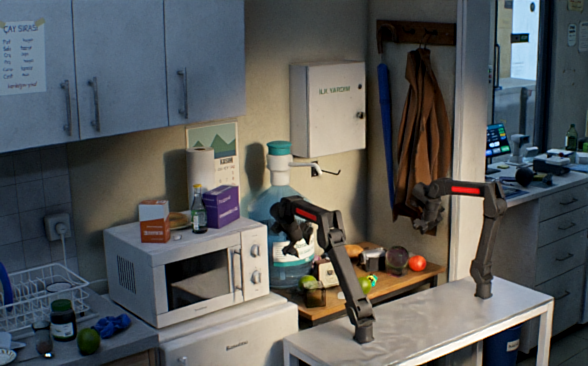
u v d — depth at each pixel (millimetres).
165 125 2521
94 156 2690
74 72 2257
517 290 3068
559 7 7172
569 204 4028
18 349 2195
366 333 2600
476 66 3180
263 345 2659
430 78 3160
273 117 3220
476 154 3298
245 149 3154
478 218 3401
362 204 3695
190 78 2550
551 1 7151
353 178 3618
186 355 2437
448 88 3220
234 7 2610
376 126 3570
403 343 2610
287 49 3197
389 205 3609
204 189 2842
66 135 2282
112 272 2656
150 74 2442
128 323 2345
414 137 3209
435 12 3188
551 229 3950
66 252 2674
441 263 3441
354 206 3660
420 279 3290
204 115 2620
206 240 2547
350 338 2646
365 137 3618
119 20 2324
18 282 2563
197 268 2550
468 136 3235
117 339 2287
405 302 2953
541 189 3854
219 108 2657
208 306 2603
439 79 3246
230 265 2634
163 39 2447
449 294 3031
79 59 2259
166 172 2915
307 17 3234
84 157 2663
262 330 2642
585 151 4747
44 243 2607
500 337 3894
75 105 2282
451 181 2981
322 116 3234
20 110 2160
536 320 4034
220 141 3055
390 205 3526
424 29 3140
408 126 3208
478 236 3428
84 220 2712
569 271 4175
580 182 4064
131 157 2797
